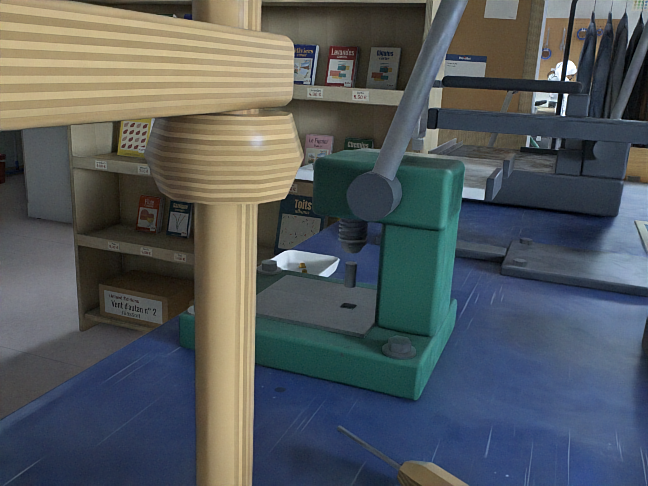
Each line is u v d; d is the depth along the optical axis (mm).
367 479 357
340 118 2309
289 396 443
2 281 3212
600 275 715
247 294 177
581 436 411
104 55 106
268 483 350
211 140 152
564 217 1067
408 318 478
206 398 184
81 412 411
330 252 797
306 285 573
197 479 196
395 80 2145
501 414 433
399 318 480
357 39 2218
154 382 454
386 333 483
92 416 407
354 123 2294
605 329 591
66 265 3506
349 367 455
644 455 393
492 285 700
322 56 2280
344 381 459
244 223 171
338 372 459
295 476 357
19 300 2975
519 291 685
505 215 1060
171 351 503
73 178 2490
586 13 6309
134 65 113
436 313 471
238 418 186
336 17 2228
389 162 428
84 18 101
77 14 99
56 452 368
